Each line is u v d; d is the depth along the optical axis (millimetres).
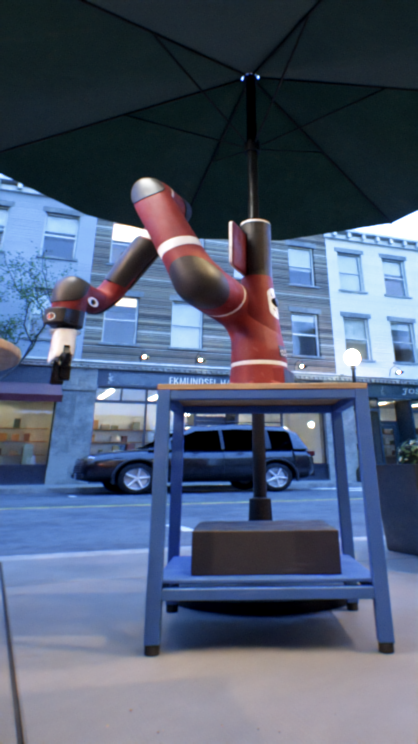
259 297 1485
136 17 1829
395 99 2263
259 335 1423
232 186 2860
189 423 17390
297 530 1171
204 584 1442
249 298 1491
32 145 2410
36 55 1854
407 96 2236
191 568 1139
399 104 2277
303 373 18369
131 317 20795
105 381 16407
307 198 2896
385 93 2252
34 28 1752
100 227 18319
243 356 1401
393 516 2328
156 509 1135
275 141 2619
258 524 1305
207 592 1074
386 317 20909
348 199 2912
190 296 1346
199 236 3190
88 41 1877
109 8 1769
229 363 17943
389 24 1801
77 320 1472
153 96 2300
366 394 1239
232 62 2210
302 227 3053
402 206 2871
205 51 2104
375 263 21804
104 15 1801
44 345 16162
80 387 15985
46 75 1953
